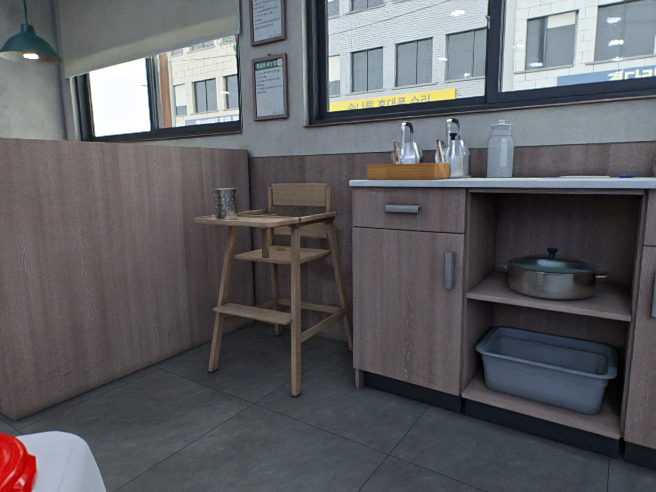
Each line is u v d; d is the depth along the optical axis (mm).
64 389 1798
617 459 1397
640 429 1298
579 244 1686
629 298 1452
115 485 1311
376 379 1863
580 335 1728
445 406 1703
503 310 1880
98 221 1861
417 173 1578
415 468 1367
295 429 1584
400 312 1686
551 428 1495
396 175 1625
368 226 1711
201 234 2322
